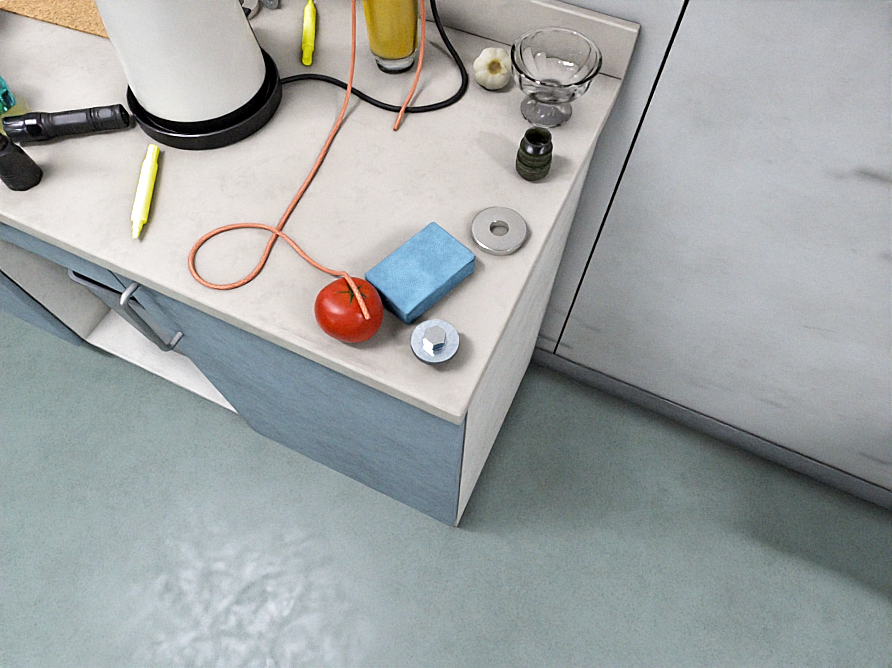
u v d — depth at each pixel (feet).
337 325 1.763
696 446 4.730
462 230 2.126
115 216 2.141
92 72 2.498
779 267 3.041
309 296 1.990
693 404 4.529
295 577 4.249
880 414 3.661
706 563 4.318
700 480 4.602
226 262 2.052
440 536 4.389
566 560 4.318
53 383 4.938
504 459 4.666
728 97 2.418
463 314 1.962
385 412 2.469
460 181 2.234
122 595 4.186
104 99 2.423
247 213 2.153
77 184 2.210
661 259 3.368
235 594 4.194
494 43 2.610
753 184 2.703
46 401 4.863
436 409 1.834
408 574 4.264
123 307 2.444
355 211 2.162
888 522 4.468
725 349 3.796
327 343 1.907
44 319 4.324
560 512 4.478
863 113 2.243
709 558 4.334
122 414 4.815
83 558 4.299
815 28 2.079
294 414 3.286
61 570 4.260
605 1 2.315
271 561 4.298
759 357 3.713
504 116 2.399
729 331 3.631
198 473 4.594
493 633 4.091
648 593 4.220
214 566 4.279
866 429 3.847
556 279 3.966
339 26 2.656
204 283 1.993
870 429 3.829
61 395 4.888
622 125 2.746
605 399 4.912
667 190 2.944
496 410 3.581
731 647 4.066
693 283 3.417
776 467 4.656
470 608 4.164
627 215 3.201
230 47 2.098
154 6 1.871
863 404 3.652
